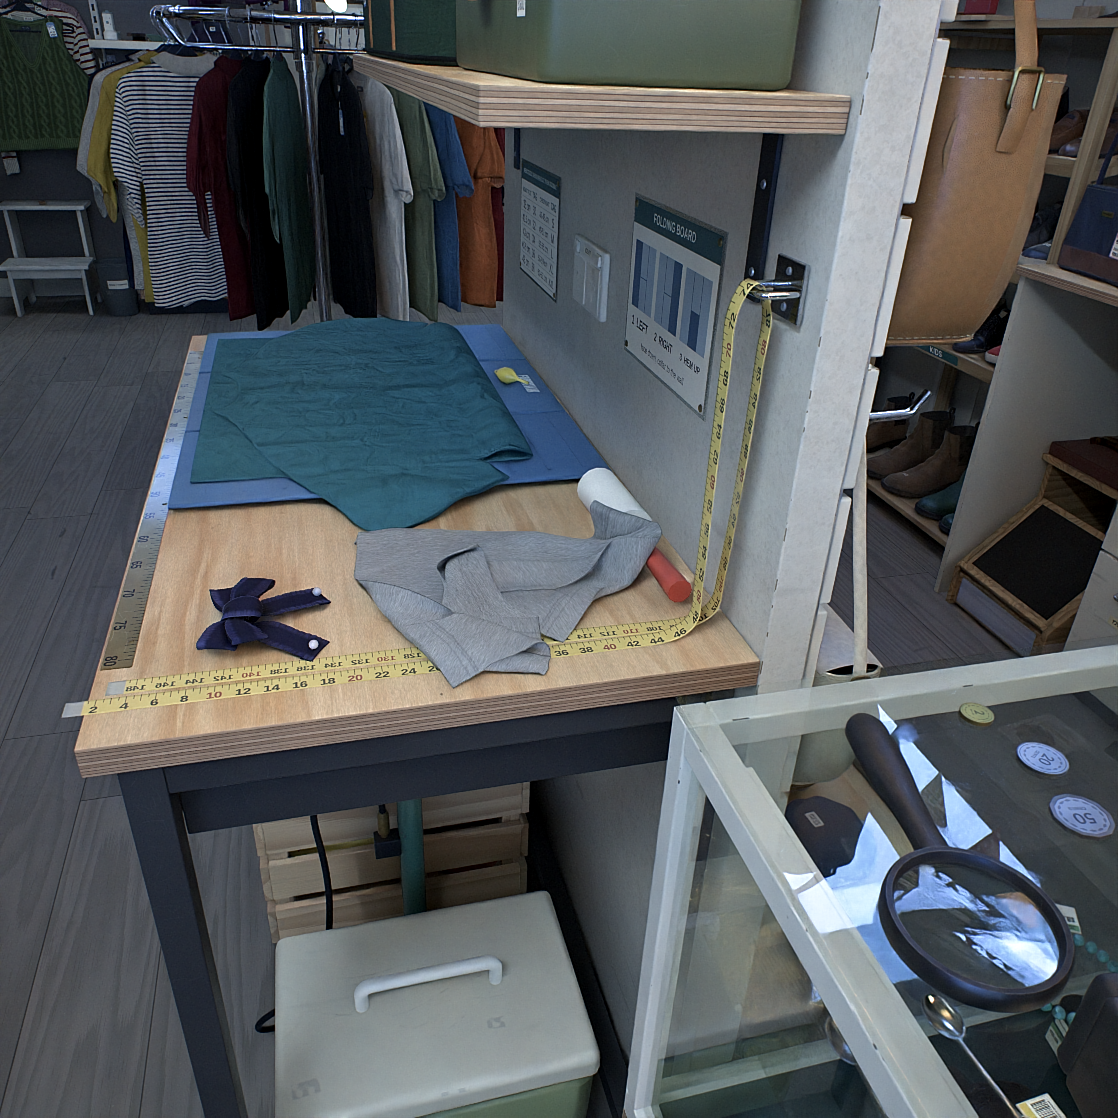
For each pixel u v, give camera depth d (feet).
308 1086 3.275
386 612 2.457
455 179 7.928
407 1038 3.447
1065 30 7.274
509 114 1.638
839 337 1.989
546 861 4.819
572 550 2.781
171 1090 4.159
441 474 3.193
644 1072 2.449
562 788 4.770
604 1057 3.894
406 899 4.283
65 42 14.150
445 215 8.193
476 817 4.559
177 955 2.385
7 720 6.326
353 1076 3.313
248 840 5.466
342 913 4.640
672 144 2.643
